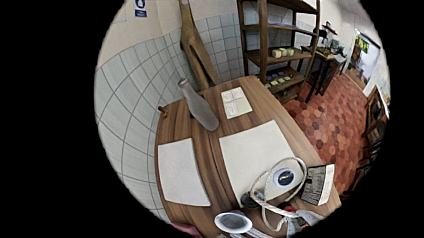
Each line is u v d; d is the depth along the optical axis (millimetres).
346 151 409
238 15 607
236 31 738
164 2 220
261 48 536
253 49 944
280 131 246
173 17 388
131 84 156
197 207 65
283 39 969
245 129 268
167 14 332
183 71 784
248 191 118
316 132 886
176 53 632
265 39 480
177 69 736
